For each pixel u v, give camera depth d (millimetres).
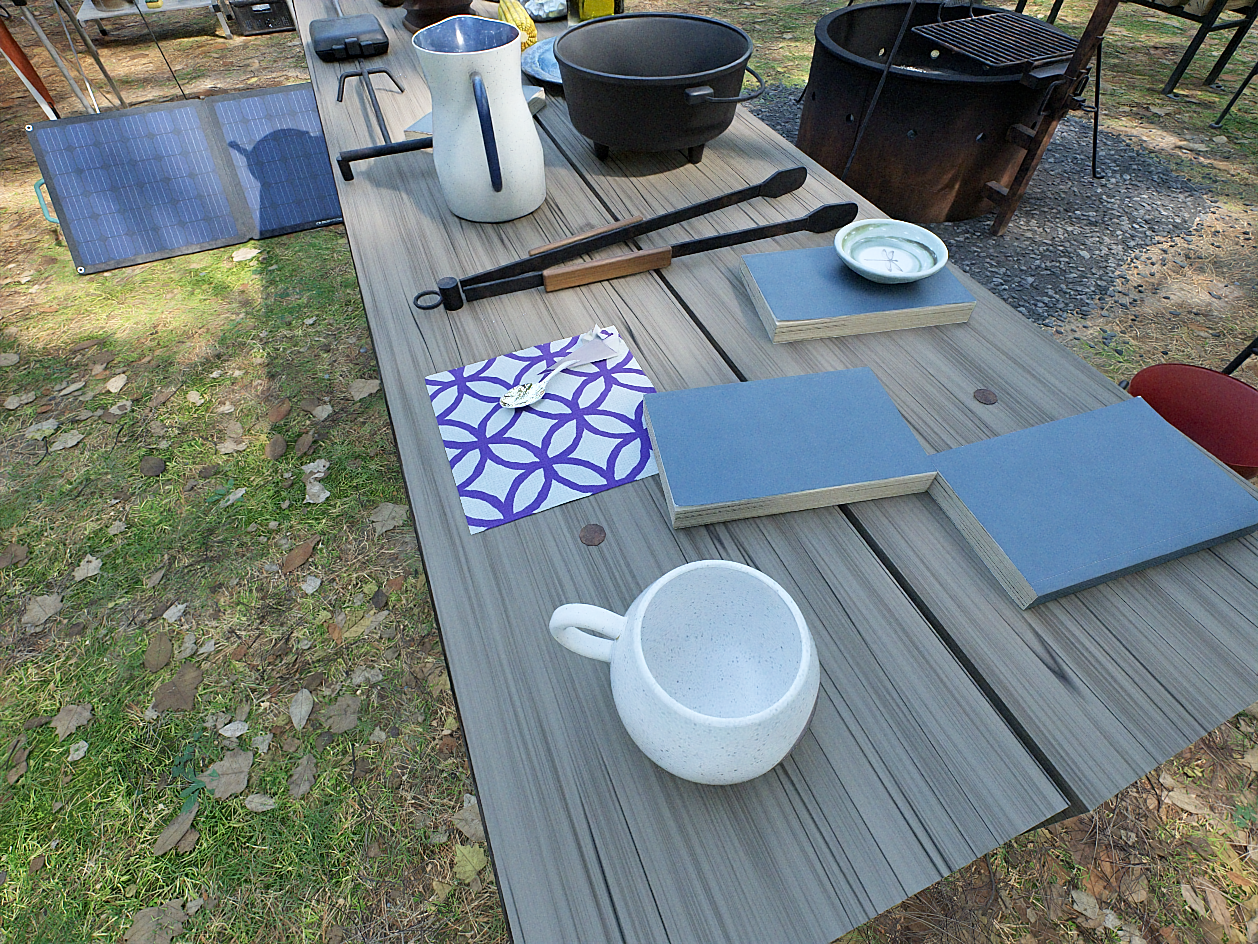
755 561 387
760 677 331
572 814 298
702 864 284
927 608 367
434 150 620
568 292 572
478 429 458
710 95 618
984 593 371
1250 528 382
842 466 405
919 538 396
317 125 2149
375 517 1360
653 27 751
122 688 1125
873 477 399
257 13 3438
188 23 3665
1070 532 374
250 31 3485
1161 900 907
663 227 628
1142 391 1323
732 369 513
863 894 277
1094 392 480
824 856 286
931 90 1831
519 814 298
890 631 356
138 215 2012
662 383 492
